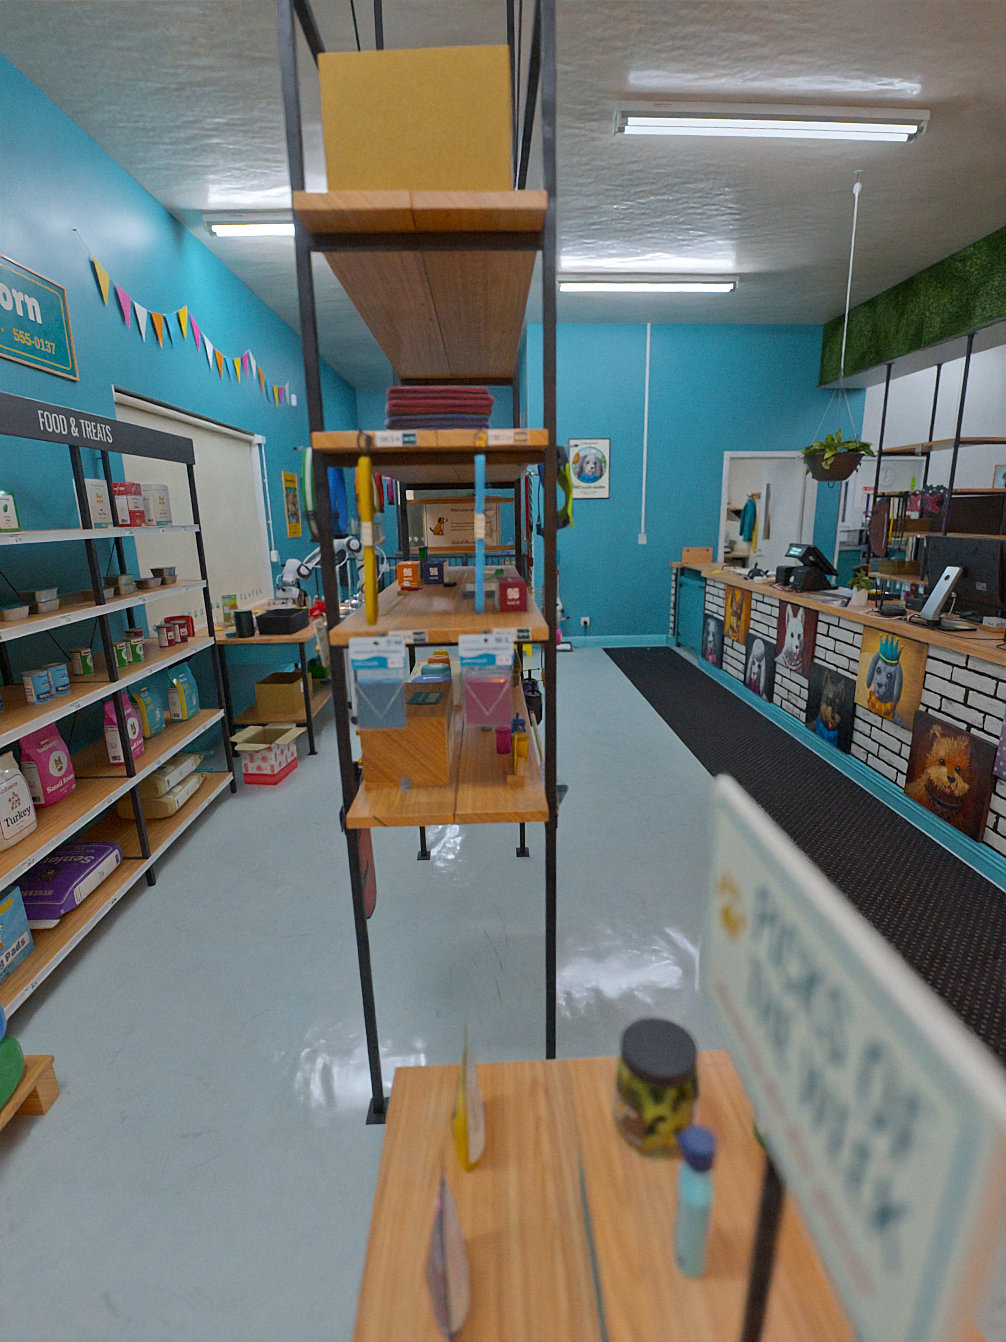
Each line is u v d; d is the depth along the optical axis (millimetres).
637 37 2502
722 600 5637
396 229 1124
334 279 5117
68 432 2176
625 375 6611
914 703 3063
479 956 2234
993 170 3501
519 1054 1820
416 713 1455
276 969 2180
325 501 1245
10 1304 1217
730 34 2485
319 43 1235
